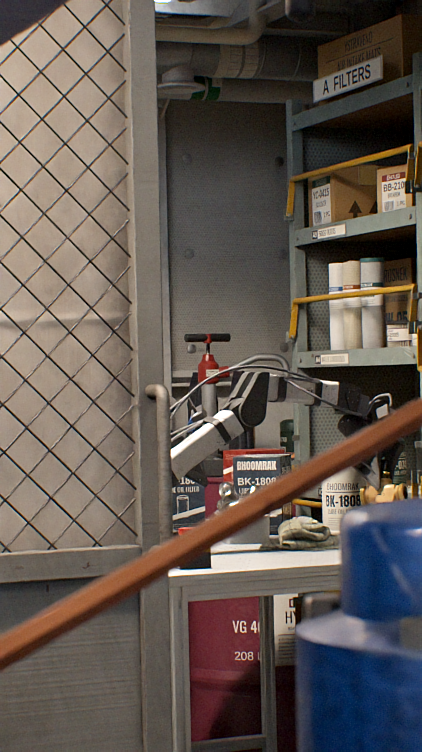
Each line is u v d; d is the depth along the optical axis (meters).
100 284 2.432
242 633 5.040
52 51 2.409
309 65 5.011
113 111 2.442
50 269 2.405
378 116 4.771
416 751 0.480
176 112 5.665
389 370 5.054
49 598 2.365
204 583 3.421
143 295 2.407
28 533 2.390
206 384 5.169
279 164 5.799
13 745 2.344
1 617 2.339
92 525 2.425
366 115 4.747
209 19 4.454
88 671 2.385
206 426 3.836
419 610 0.493
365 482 4.155
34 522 2.393
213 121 5.714
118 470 2.407
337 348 4.803
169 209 5.653
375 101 4.459
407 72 4.442
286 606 5.036
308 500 4.935
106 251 2.436
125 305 2.446
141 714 2.413
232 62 4.921
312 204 4.910
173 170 5.659
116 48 2.445
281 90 5.524
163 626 2.414
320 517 4.966
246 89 5.479
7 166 2.383
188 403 5.351
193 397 5.340
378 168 4.792
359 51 4.636
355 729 0.490
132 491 2.447
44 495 2.399
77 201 2.387
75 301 2.418
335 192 4.755
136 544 2.421
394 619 0.498
